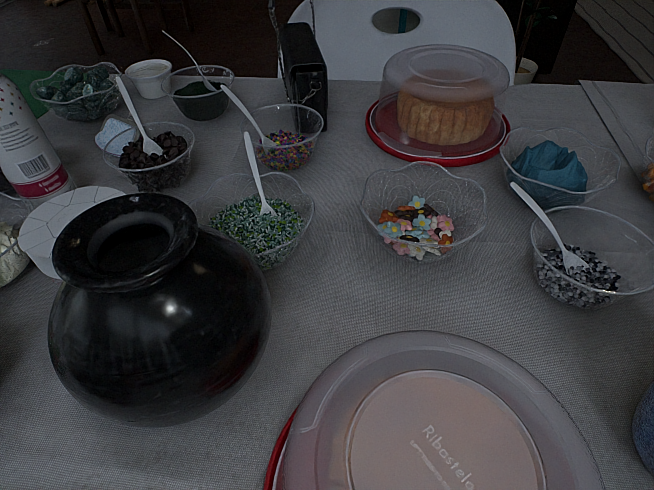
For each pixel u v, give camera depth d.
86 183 0.518
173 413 0.239
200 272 0.242
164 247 0.333
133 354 0.221
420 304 0.376
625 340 0.345
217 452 0.292
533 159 0.447
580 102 0.633
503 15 0.744
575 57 2.543
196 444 0.296
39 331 0.366
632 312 0.364
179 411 0.239
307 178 0.513
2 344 0.357
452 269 0.404
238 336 0.248
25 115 0.391
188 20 2.964
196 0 3.578
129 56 2.726
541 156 0.439
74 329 0.226
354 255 0.421
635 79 2.316
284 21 3.125
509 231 0.439
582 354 0.337
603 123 0.588
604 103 0.624
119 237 0.254
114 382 0.223
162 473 0.283
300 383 0.326
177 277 0.233
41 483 0.279
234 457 0.289
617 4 3.244
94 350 0.222
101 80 0.623
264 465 0.285
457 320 0.363
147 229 0.258
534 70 1.976
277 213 0.418
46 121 0.633
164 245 0.331
